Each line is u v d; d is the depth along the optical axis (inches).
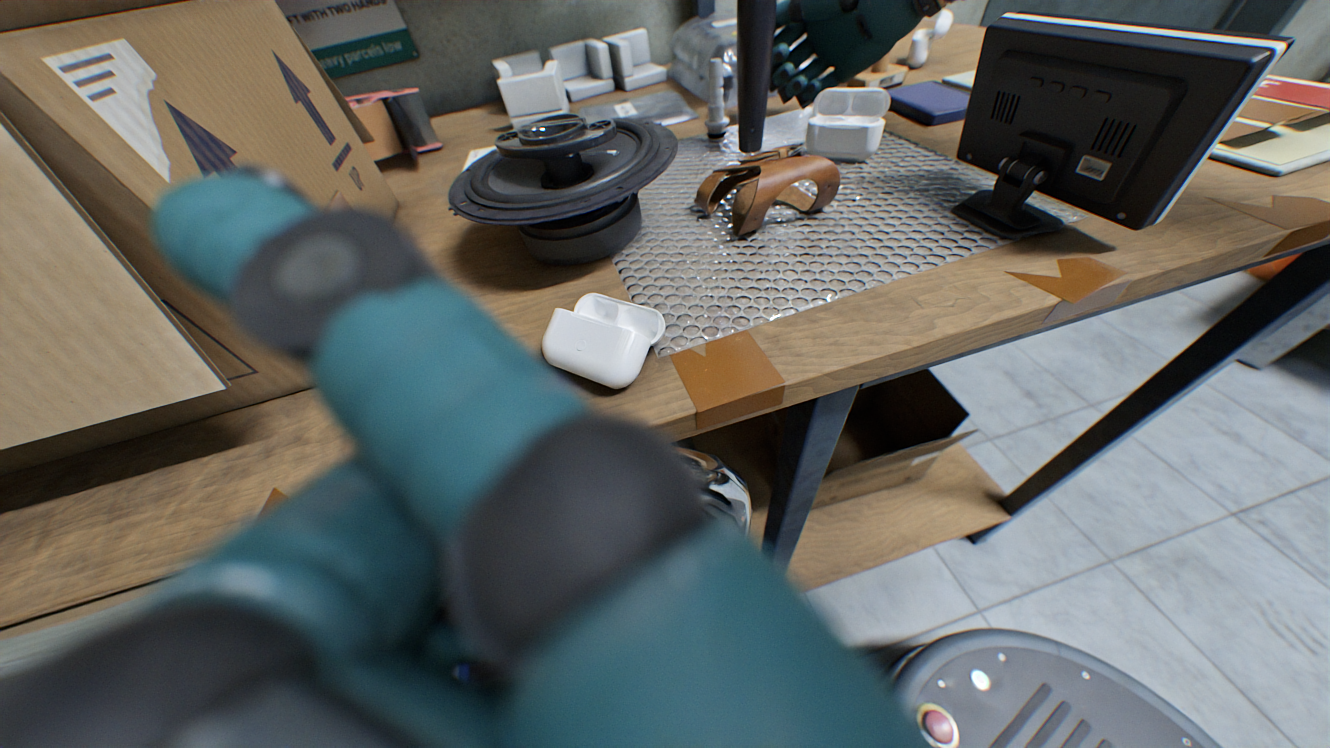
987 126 10.56
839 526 29.98
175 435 8.99
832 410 10.50
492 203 9.86
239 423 9.01
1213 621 28.46
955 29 24.12
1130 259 9.23
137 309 6.14
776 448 33.39
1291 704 25.39
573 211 9.21
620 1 24.16
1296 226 9.31
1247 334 15.87
